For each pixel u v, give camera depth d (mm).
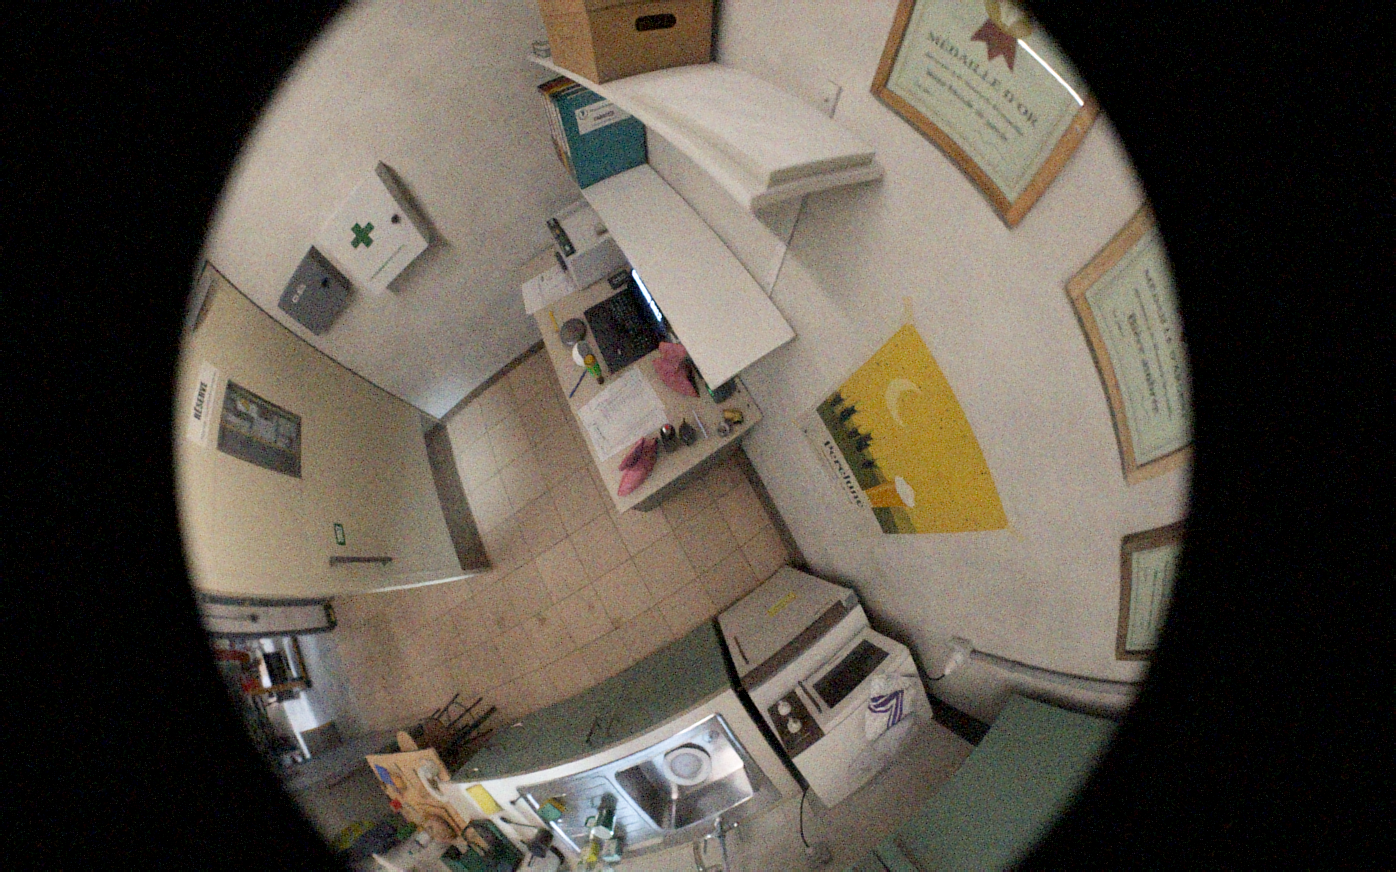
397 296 975
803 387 811
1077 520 164
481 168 833
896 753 510
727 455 1686
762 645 980
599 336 1219
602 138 710
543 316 1266
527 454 1866
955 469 412
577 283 1239
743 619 1315
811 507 1131
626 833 603
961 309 292
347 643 1372
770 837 510
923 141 205
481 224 1048
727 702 766
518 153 885
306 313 543
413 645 1486
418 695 1370
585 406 1158
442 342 1397
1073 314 124
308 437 598
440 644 1516
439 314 1249
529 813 597
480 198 942
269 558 254
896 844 165
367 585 688
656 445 1099
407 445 1347
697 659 1156
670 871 474
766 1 197
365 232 574
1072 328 131
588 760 699
